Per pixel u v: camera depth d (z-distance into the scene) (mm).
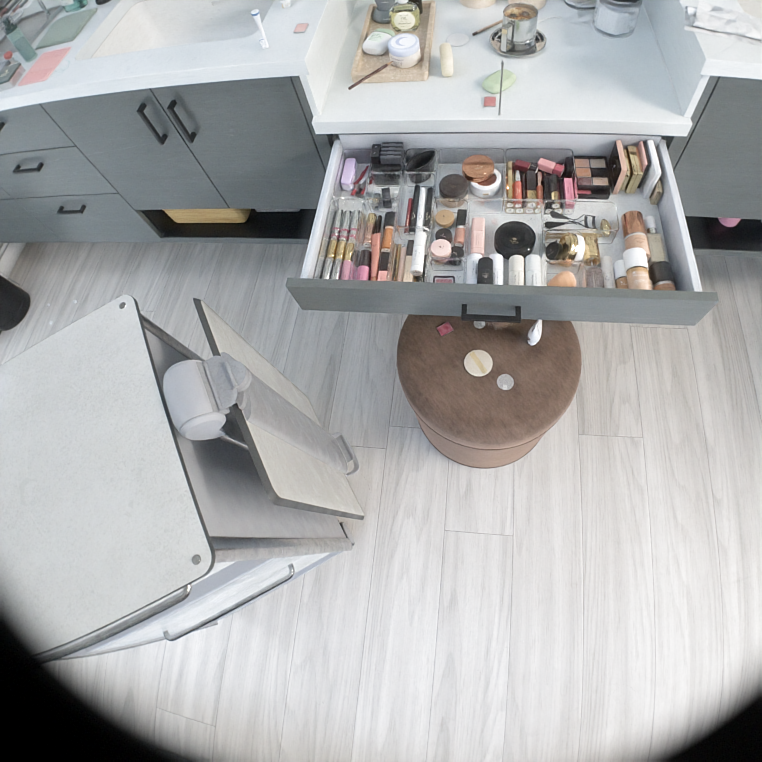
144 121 1004
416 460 1361
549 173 998
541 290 788
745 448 1274
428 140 1013
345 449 1134
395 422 1421
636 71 980
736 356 1409
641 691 1016
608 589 1146
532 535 1233
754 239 1290
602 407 1381
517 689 1055
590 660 1069
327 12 957
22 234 1565
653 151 923
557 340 1028
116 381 608
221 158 1144
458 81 1010
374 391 1475
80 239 1564
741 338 1435
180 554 495
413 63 1029
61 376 620
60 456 562
